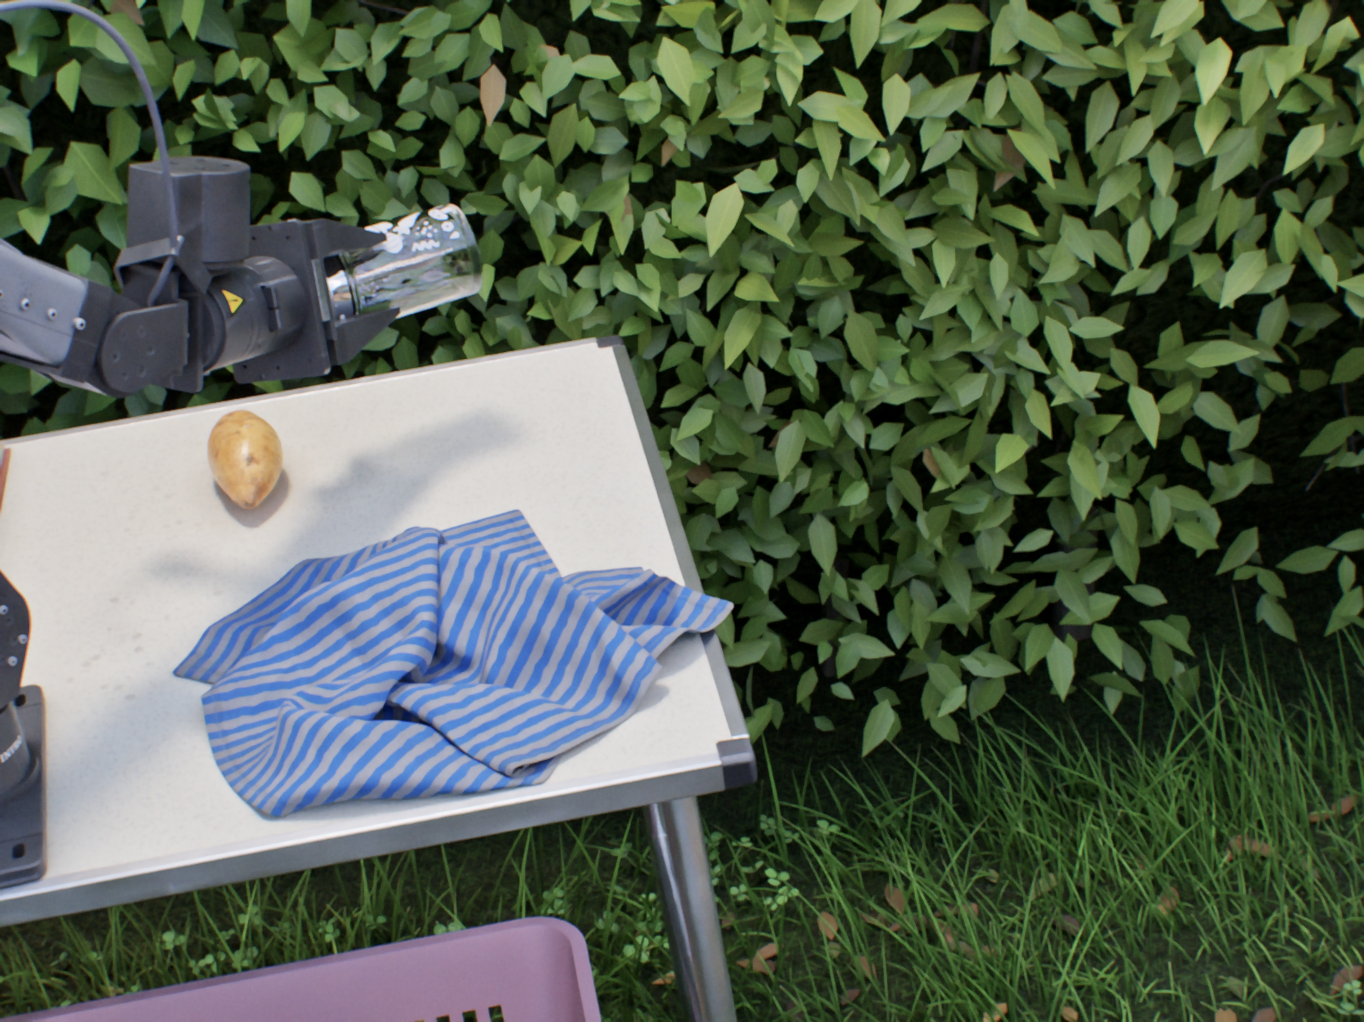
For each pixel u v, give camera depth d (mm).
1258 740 2318
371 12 2106
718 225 1984
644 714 1472
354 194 2050
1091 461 2194
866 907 2328
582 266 2205
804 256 2086
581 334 2089
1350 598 2504
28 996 2365
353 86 2041
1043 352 2190
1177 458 2563
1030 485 2468
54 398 2308
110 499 1767
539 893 2398
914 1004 2188
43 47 1979
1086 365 2353
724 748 1433
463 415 1815
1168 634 2431
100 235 2227
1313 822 2381
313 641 1544
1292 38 2002
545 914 2352
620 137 2009
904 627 2380
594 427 1777
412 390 1857
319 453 1790
